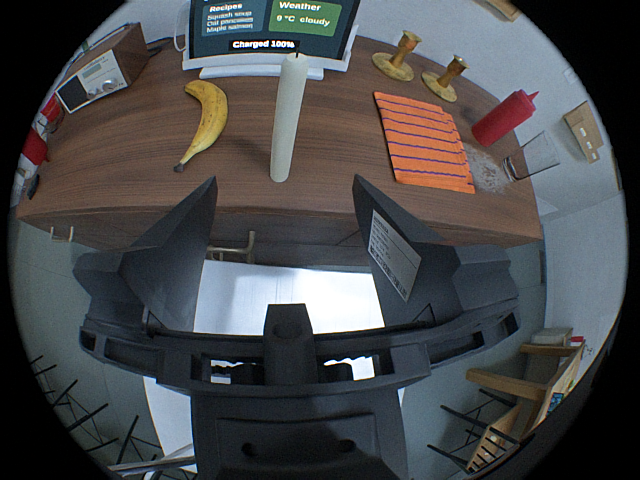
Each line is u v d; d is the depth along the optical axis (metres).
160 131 0.262
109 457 0.410
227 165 0.273
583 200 0.835
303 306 0.063
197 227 0.097
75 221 0.275
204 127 0.244
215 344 0.063
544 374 1.022
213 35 0.223
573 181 0.693
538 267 1.473
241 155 0.278
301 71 0.117
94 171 0.231
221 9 0.178
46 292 0.704
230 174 0.272
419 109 0.343
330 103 0.314
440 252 0.065
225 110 0.257
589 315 0.794
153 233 0.074
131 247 0.064
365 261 0.810
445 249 0.063
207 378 0.061
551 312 1.357
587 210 0.915
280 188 0.280
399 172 0.307
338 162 0.299
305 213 0.296
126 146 0.248
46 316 0.666
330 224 0.346
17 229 0.560
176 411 0.246
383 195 0.105
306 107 0.306
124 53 0.173
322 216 0.314
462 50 0.335
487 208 0.343
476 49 0.310
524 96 0.206
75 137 0.221
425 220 0.311
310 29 0.240
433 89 0.363
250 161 0.279
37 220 0.213
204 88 0.252
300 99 0.148
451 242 0.074
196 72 0.286
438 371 1.140
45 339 0.609
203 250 0.106
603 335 0.481
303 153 0.293
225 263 0.300
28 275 0.620
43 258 0.729
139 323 0.054
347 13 0.211
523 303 1.363
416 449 1.034
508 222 0.353
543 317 1.428
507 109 0.258
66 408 0.491
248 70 0.288
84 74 0.137
